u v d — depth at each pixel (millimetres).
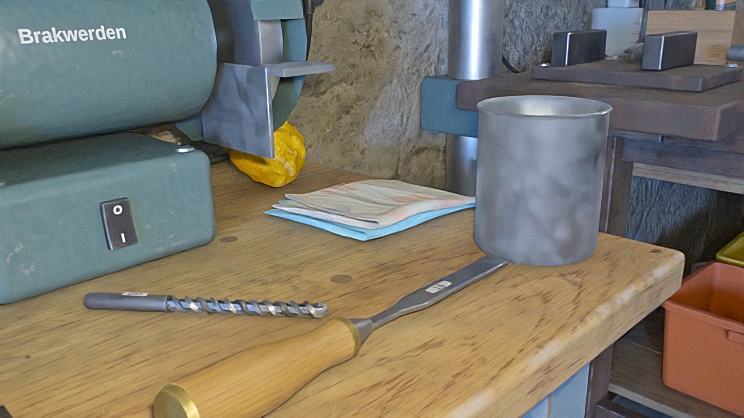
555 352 325
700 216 2056
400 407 277
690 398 1323
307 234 485
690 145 916
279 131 577
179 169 432
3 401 286
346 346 301
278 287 396
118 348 329
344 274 413
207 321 355
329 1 808
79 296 388
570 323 346
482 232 440
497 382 295
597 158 408
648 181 1686
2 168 404
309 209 516
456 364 309
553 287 390
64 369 311
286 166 584
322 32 810
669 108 551
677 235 1937
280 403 269
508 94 660
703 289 1463
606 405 1338
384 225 460
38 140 418
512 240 420
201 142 728
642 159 1154
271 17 454
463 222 505
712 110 527
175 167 430
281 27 496
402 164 979
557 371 330
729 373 1254
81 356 322
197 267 428
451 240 468
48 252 381
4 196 360
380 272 415
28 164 413
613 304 370
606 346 372
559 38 698
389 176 965
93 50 393
